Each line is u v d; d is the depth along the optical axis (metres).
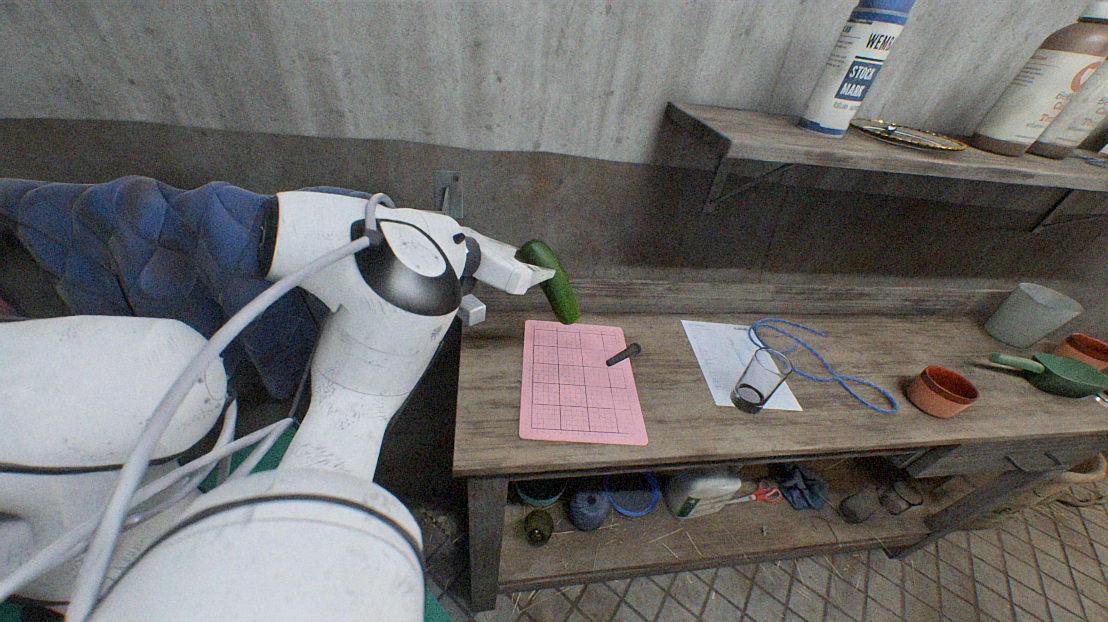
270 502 0.139
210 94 0.572
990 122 0.645
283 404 1.010
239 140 0.613
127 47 0.526
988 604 1.336
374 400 0.337
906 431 0.752
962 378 0.791
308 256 0.298
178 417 0.248
